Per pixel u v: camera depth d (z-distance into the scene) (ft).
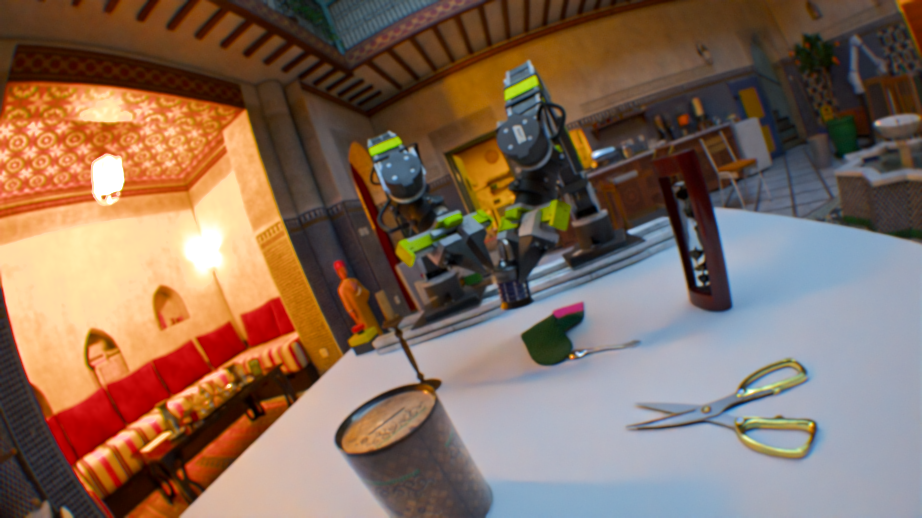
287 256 9.761
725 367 0.885
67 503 1.302
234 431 8.444
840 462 0.299
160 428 6.391
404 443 0.690
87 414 4.985
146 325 9.043
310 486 1.201
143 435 5.721
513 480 0.909
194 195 12.858
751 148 11.735
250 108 9.274
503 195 33.631
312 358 10.397
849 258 0.811
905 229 2.139
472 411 1.421
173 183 12.049
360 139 14.677
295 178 10.346
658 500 0.593
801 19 8.373
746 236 1.697
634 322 1.526
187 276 11.804
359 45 11.653
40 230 4.854
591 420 1.028
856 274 0.709
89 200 7.305
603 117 14.701
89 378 5.837
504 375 1.630
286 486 1.236
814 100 10.872
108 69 3.809
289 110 10.974
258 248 12.617
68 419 4.205
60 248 5.755
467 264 1.602
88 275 6.898
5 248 3.139
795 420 0.493
